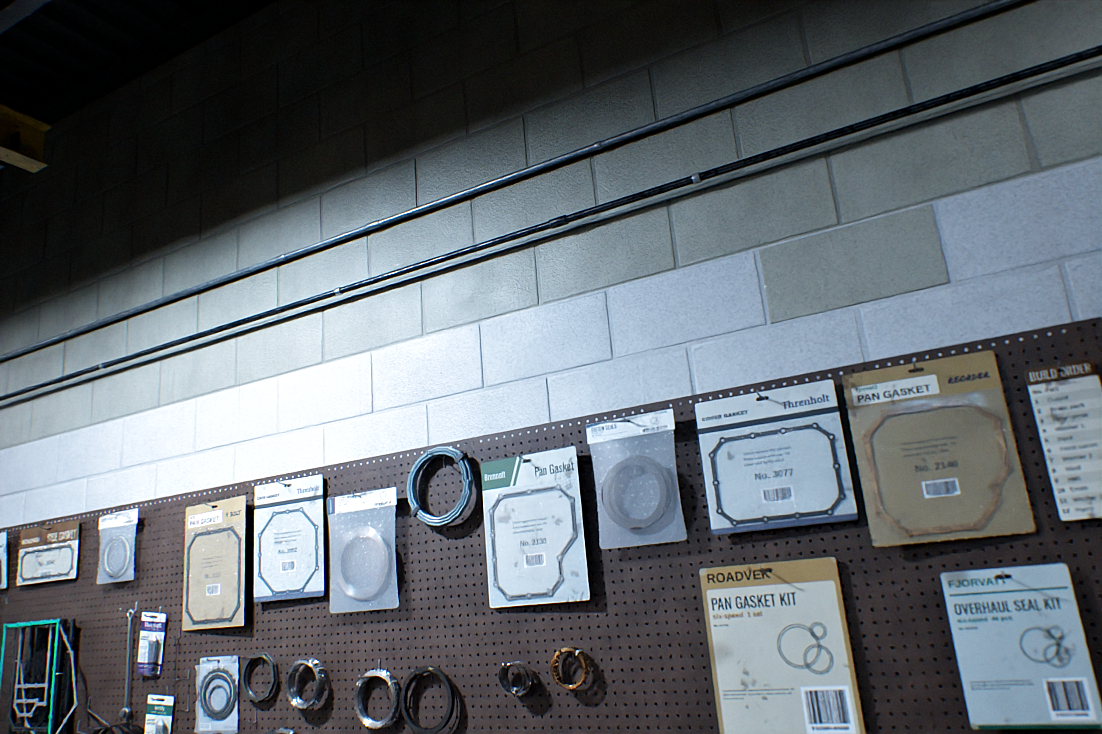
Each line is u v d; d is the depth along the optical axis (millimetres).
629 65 2280
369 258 2627
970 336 1732
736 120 2094
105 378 3184
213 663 2548
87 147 3569
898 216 1850
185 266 3075
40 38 3298
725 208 2059
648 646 1910
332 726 2303
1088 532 1542
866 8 1980
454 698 2107
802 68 2031
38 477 3275
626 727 1897
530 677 2010
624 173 2222
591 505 2047
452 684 2142
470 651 2135
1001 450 1624
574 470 2057
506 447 2201
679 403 2018
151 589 2778
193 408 2899
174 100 3318
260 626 2506
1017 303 1701
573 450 2069
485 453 2230
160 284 3130
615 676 1933
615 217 2210
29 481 3300
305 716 2356
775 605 1767
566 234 2276
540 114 2400
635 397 2079
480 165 2473
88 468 3127
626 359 2116
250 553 2585
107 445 3098
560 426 2133
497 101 2488
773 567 1785
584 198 2269
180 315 3033
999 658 1550
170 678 2652
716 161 2096
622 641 1941
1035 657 1526
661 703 1869
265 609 2510
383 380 2496
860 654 1690
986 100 1810
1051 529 1597
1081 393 1578
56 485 3211
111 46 3402
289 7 3068
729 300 2007
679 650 1872
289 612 2461
